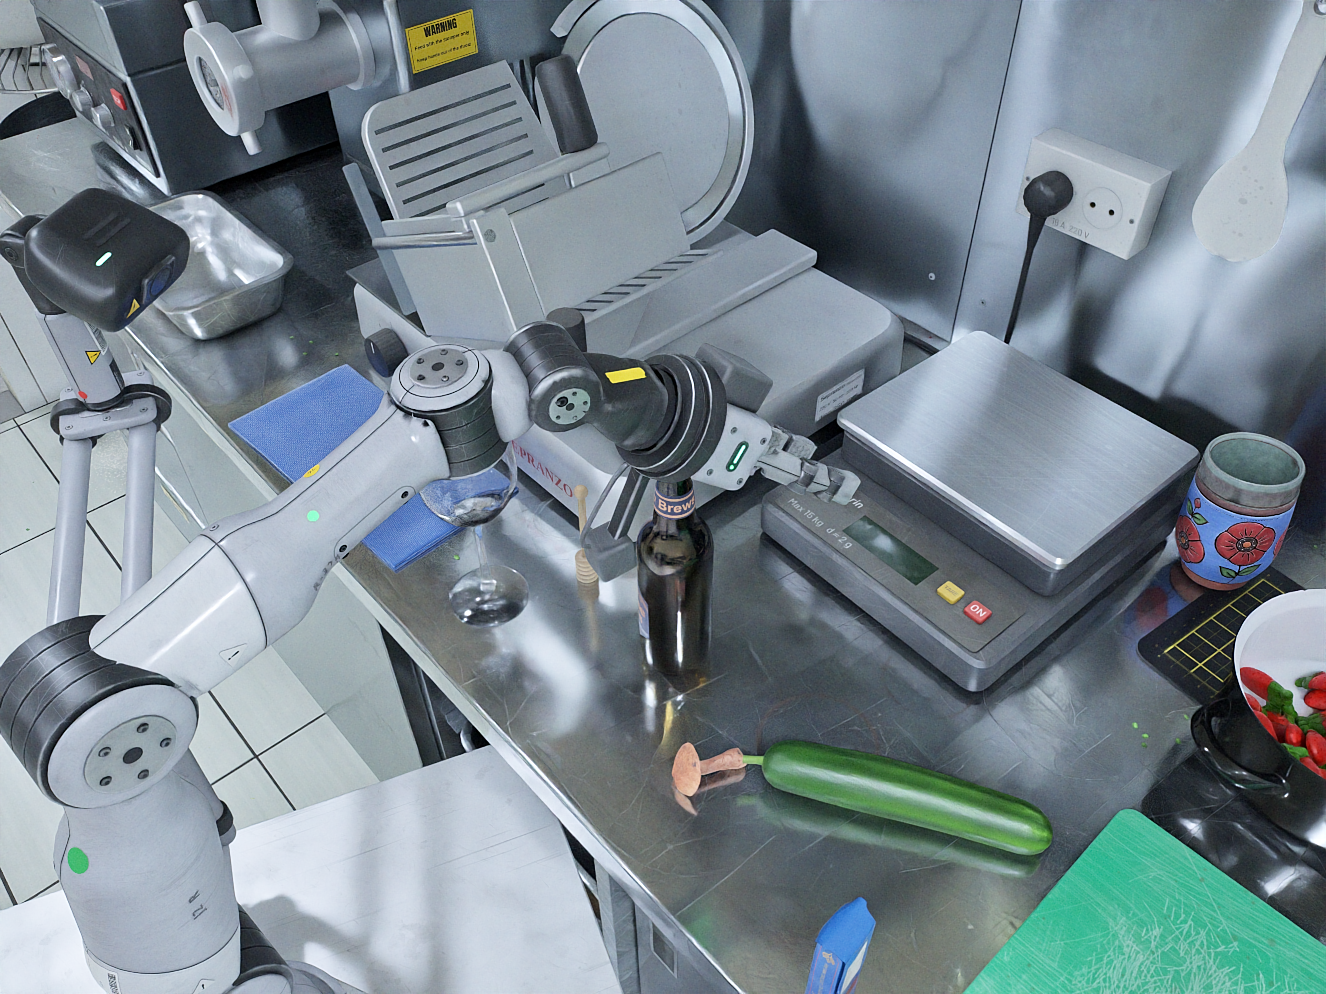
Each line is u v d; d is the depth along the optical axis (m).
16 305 2.382
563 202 0.852
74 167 1.560
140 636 0.433
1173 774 0.822
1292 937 0.716
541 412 0.509
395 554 0.991
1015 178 1.056
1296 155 0.852
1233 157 0.805
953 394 0.999
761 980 0.715
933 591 0.897
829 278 1.164
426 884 0.851
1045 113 0.999
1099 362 1.085
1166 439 0.950
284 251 1.263
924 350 1.216
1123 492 0.902
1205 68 0.873
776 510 0.972
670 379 0.561
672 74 1.143
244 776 1.815
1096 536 0.867
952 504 0.924
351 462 0.478
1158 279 0.993
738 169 1.221
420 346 1.101
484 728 0.884
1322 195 0.852
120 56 1.315
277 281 1.244
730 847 0.784
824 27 1.145
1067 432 0.958
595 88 1.090
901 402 0.992
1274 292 0.918
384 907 0.838
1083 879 0.747
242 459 1.108
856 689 0.883
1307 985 0.694
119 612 0.442
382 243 0.942
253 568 0.448
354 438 0.486
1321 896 0.752
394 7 1.178
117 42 1.305
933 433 0.960
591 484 0.951
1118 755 0.835
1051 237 1.058
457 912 0.834
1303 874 0.764
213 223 1.377
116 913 0.476
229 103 1.171
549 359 0.508
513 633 0.929
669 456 0.558
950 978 0.714
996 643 0.859
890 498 0.979
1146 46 0.900
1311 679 0.856
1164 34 0.884
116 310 0.651
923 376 1.019
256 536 0.454
